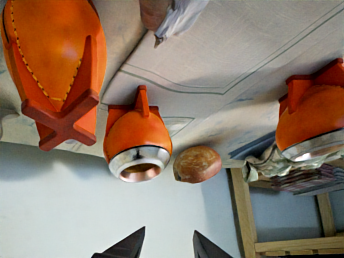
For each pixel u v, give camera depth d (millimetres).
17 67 154
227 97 322
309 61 272
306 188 965
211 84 293
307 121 279
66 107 168
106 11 193
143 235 180
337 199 1411
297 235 1292
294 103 291
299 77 292
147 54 237
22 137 376
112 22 203
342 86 270
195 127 399
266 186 1108
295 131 292
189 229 869
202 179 446
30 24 150
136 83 277
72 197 654
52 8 148
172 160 544
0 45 214
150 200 795
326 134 270
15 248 561
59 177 643
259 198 1149
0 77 250
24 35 153
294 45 245
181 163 460
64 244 622
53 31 150
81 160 685
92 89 154
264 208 1159
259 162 490
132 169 338
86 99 155
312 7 204
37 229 593
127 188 754
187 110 344
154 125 263
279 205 1240
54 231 614
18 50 157
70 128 184
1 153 577
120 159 274
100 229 683
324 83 286
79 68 162
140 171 333
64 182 648
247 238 963
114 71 258
